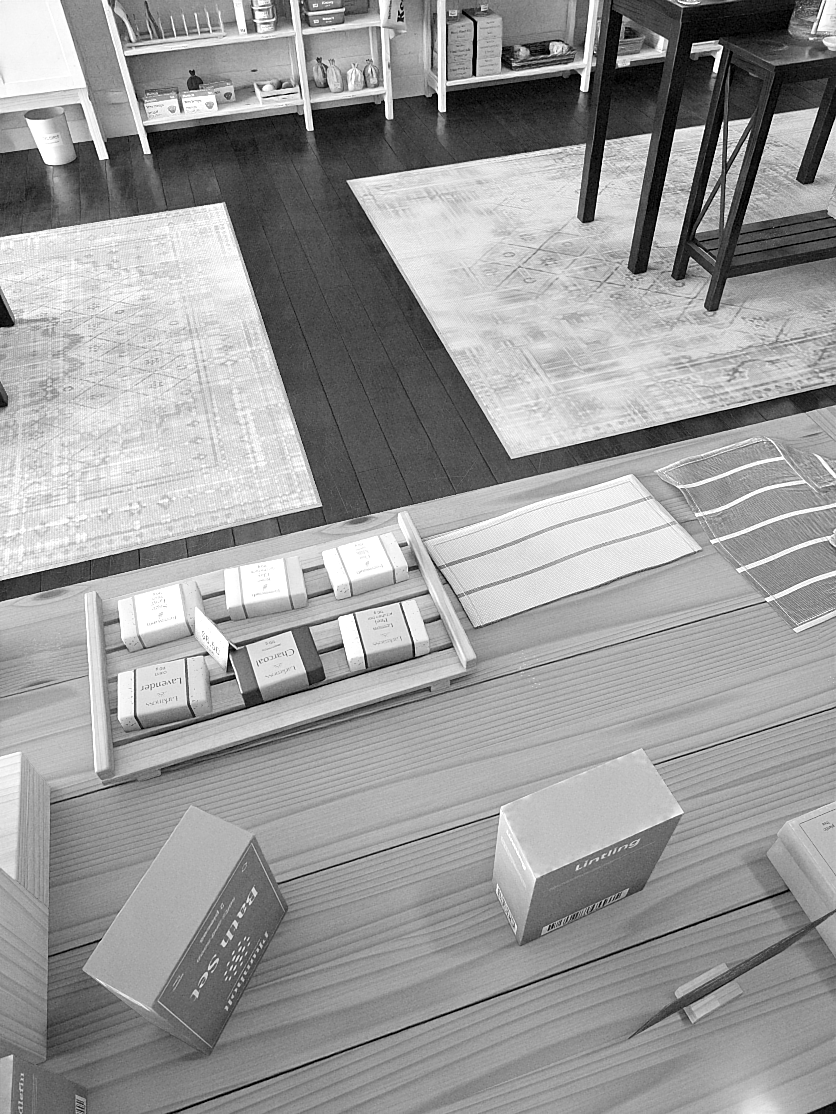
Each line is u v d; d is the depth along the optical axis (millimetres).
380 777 749
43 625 885
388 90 4087
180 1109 579
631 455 1053
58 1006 625
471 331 2778
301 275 3089
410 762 759
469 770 752
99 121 4015
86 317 2912
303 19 3912
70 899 681
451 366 2644
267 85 3954
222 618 859
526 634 858
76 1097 563
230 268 3133
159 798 741
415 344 2740
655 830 558
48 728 795
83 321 2894
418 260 3136
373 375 2622
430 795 736
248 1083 587
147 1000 483
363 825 718
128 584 923
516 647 846
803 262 2792
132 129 4129
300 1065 594
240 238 3316
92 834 719
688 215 2794
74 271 3152
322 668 783
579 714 790
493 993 622
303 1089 583
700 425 2399
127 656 827
